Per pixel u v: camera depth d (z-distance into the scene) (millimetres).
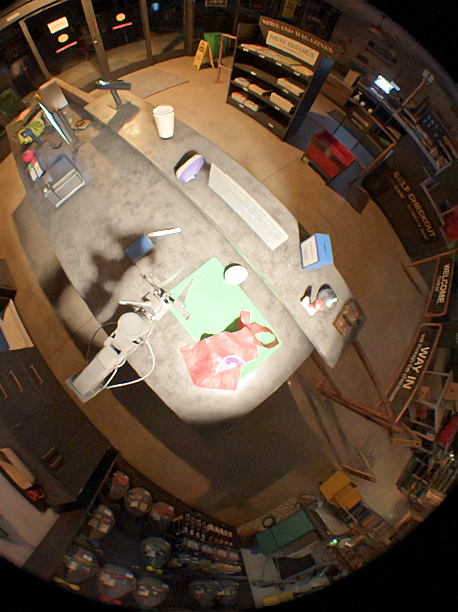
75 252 810
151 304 428
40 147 921
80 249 812
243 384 736
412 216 1400
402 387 806
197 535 907
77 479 774
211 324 768
